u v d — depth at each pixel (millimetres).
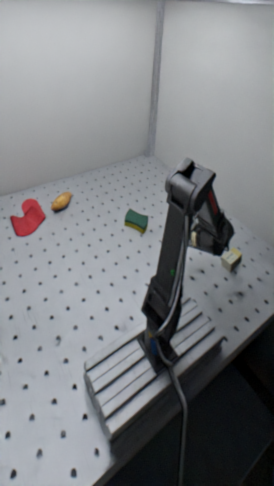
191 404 1002
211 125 1265
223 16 1231
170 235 680
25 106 1222
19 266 887
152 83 1582
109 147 1464
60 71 1296
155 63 1576
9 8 1162
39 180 1276
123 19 1460
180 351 662
